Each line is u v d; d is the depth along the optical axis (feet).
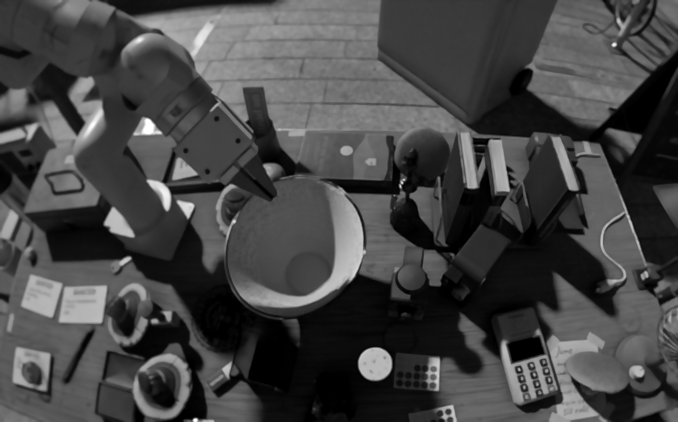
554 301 2.241
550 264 2.385
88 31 0.705
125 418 1.240
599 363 1.880
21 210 1.610
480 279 1.714
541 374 1.876
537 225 2.217
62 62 0.695
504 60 5.809
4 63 0.603
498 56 5.290
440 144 2.473
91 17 0.709
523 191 2.305
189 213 2.005
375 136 2.580
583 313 2.231
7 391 0.952
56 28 0.626
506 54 5.703
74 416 1.132
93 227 1.735
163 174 2.061
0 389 0.925
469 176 1.812
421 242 2.285
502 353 1.927
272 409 1.562
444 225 2.296
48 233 1.611
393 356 1.866
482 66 5.350
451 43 5.479
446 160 2.521
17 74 0.674
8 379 0.997
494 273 2.269
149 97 0.885
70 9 0.649
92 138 1.171
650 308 2.344
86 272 1.600
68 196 1.547
